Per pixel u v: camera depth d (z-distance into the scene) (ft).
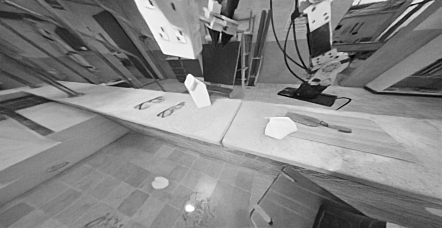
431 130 0.763
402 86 6.045
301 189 0.486
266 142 0.763
